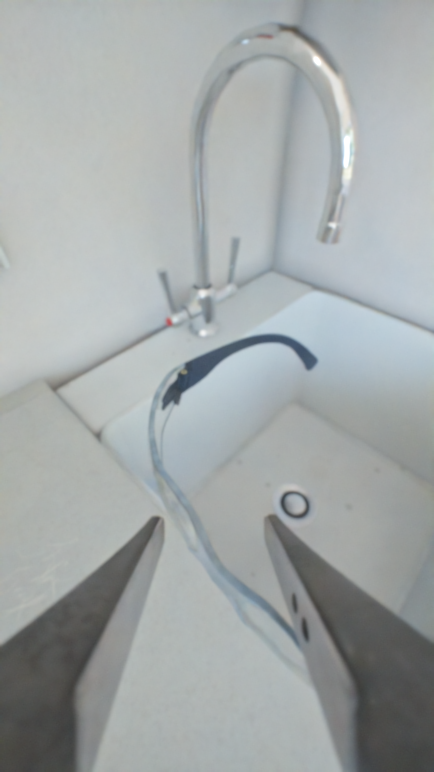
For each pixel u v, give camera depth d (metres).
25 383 0.452
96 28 0.315
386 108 0.458
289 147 0.581
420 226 0.502
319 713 0.219
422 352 0.569
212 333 0.552
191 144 0.376
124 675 0.235
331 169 0.285
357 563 0.582
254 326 0.573
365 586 0.556
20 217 0.350
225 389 0.590
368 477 0.700
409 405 0.633
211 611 0.262
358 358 0.664
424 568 0.559
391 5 0.402
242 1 0.401
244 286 0.674
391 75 0.436
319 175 0.569
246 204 0.587
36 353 0.441
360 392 0.699
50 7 0.285
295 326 0.676
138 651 0.245
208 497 0.676
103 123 0.361
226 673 0.235
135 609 0.068
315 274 0.676
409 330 0.567
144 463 0.516
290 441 0.770
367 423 0.724
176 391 0.147
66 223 0.386
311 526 0.630
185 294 0.591
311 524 0.633
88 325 0.478
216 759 0.205
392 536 0.613
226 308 0.616
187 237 0.528
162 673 0.236
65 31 0.300
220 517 0.646
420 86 0.422
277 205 0.651
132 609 0.066
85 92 0.335
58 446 0.379
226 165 0.511
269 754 0.207
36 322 0.420
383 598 0.543
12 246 0.358
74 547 0.299
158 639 0.250
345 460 0.731
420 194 0.481
